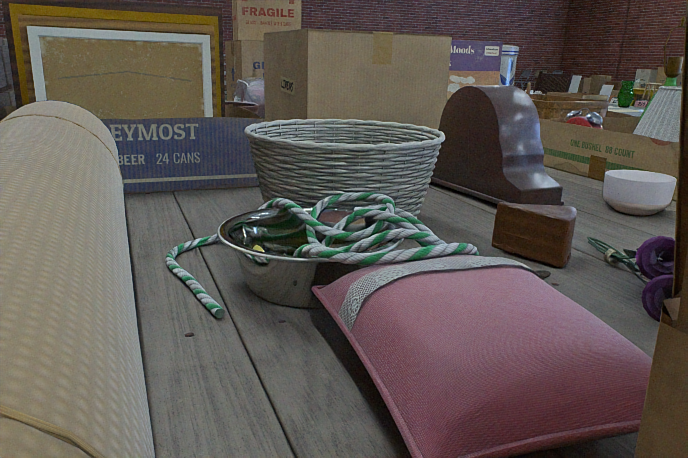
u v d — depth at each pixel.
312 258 0.561
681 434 0.142
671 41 14.953
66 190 0.416
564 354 0.375
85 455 0.169
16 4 1.118
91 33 1.121
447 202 1.087
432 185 1.226
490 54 1.922
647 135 1.270
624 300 0.662
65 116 0.754
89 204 0.425
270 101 1.654
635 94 14.729
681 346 0.140
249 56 2.713
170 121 1.064
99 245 0.363
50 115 0.724
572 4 17.948
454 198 1.120
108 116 1.173
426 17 16.459
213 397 0.452
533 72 18.259
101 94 1.158
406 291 0.448
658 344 0.146
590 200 1.135
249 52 2.708
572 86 15.512
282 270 0.584
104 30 1.128
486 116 1.052
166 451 0.390
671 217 1.026
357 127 1.020
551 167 1.466
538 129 1.066
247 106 1.913
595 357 0.378
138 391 0.254
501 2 17.185
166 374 0.482
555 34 18.166
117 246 0.412
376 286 0.468
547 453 0.399
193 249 0.787
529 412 0.352
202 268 0.719
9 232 0.290
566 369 0.368
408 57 1.359
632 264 0.725
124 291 0.349
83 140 0.643
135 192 1.077
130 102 1.181
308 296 0.599
